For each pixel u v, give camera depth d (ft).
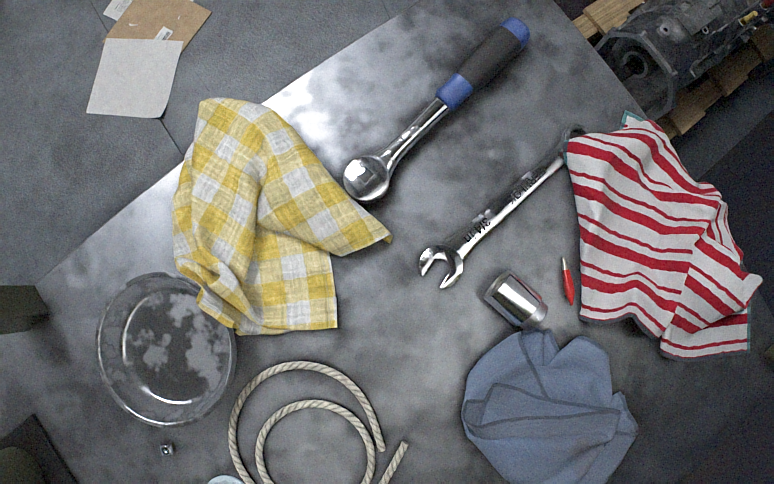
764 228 2.421
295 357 1.358
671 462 1.333
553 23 1.443
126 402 1.222
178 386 1.300
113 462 1.326
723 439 1.338
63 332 1.358
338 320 1.367
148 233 1.383
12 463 1.217
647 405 1.349
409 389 1.352
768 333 1.366
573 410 1.289
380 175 1.325
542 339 1.327
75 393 1.343
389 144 1.349
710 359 1.360
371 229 1.314
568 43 1.438
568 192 1.399
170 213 1.388
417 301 1.372
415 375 1.355
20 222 4.347
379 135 1.409
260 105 1.347
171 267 1.376
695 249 1.314
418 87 1.421
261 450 1.315
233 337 1.228
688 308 1.310
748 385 1.353
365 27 4.512
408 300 1.372
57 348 1.353
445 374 1.356
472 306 1.371
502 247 1.385
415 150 1.406
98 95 4.452
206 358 1.307
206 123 1.353
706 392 1.351
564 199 1.397
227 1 4.536
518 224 1.390
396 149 1.338
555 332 1.366
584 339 1.336
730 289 1.225
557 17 1.445
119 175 4.388
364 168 1.282
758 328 1.368
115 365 1.265
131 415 1.209
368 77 1.423
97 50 4.495
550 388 1.283
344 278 1.376
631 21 3.332
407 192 1.396
